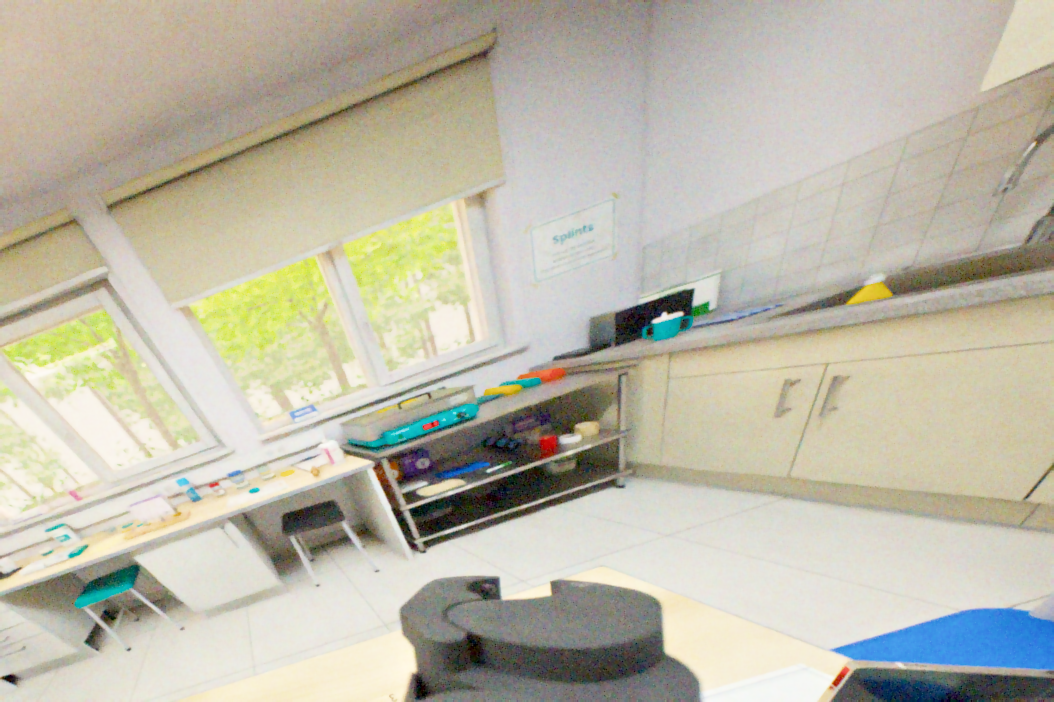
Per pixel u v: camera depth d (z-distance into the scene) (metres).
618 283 1.674
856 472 1.069
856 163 1.057
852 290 1.104
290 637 1.509
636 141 1.400
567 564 1.354
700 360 1.232
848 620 0.852
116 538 1.686
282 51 1.073
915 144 0.970
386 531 1.814
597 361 1.504
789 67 1.063
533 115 1.319
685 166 1.350
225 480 1.955
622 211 1.520
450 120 1.287
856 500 1.146
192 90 1.093
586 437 1.614
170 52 0.963
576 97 1.308
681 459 1.480
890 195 1.041
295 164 1.296
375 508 1.721
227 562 1.615
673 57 1.229
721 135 1.238
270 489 1.519
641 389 1.453
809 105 1.071
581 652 0.080
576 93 1.302
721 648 0.352
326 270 1.566
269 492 1.474
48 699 1.691
